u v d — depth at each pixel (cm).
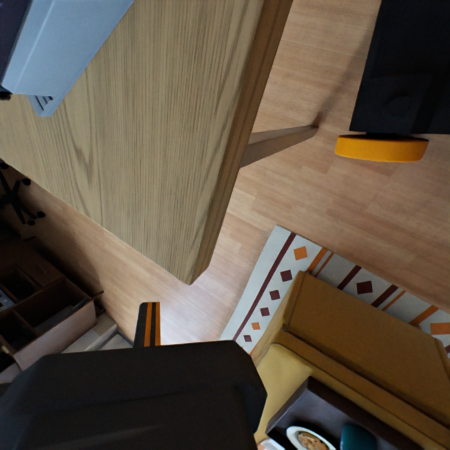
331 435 60.3
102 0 8.8
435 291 73.2
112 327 221.3
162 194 13.2
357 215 75.7
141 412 8.3
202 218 12.4
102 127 13.4
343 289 88.4
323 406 57.3
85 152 15.3
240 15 7.7
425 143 49.3
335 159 72.3
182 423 8.2
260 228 96.7
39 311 196.4
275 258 98.4
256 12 7.5
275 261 99.1
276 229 92.6
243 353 12.2
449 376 61.5
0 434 7.6
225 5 7.8
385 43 43.5
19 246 216.8
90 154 15.1
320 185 77.7
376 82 45.3
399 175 65.8
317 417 60.2
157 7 9.0
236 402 9.3
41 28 9.0
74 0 8.4
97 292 216.8
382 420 51.0
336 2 58.0
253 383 10.5
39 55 10.2
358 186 72.1
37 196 196.9
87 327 205.2
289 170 80.8
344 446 51.8
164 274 147.3
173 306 157.7
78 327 193.8
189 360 10.6
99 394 8.5
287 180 82.6
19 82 11.3
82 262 205.8
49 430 7.4
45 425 7.5
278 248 95.6
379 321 73.0
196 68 9.2
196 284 134.6
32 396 8.0
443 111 44.8
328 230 82.5
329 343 62.2
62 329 177.4
